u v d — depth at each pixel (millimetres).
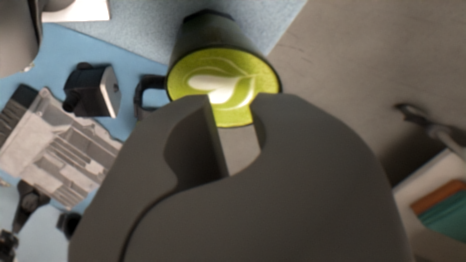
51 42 352
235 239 54
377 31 989
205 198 66
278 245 51
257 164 72
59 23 336
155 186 74
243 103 205
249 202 61
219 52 193
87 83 311
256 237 54
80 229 67
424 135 1102
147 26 300
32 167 440
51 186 448
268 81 191
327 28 1037
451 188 941
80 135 398
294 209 57
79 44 338
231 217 59
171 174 77
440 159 932
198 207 64
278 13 250
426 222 977
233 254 52
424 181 983
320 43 1069
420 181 987
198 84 210
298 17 1052
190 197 67
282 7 247
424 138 1107
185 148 106
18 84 412
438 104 1034
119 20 307
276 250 50
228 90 204
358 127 1174
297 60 1127
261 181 66
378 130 1152
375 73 1055
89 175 405
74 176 437
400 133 1129
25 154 419
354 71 1076
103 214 69
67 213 543
